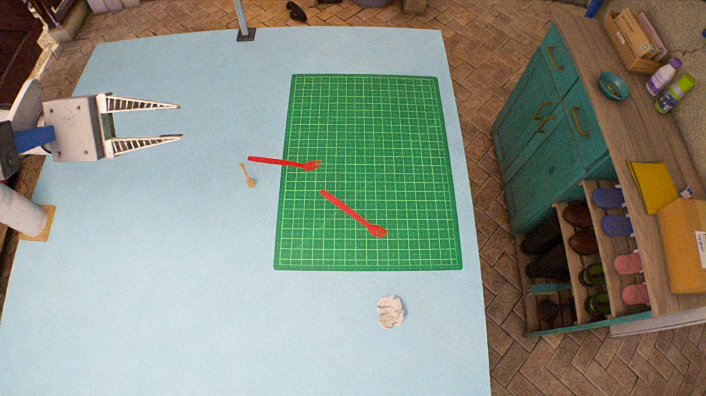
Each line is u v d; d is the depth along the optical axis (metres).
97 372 0.694
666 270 0.768
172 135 0.445
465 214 0.881
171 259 0.816
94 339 0.726
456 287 0.806
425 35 1.144
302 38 1.124
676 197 0.846
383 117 0.992
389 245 0.842
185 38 1.128
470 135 1.948
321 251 0.833
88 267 0.797
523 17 2.429
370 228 0.854
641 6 1.073
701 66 0.845
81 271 0.792
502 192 1.812
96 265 0.800
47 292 0.763
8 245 1.605
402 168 0.927
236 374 0.716
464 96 2.063
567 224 1.263
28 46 1.958
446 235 0.855
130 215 0.859
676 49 0.942
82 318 0.744
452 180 0.916
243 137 0.960
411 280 0.812
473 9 2.425
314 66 1.071
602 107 0.981
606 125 0.952
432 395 0.708
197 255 0.823
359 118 0.989
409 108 1.008
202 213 0.867
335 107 1.003
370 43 1.119
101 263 0.803
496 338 1.509
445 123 0.993
